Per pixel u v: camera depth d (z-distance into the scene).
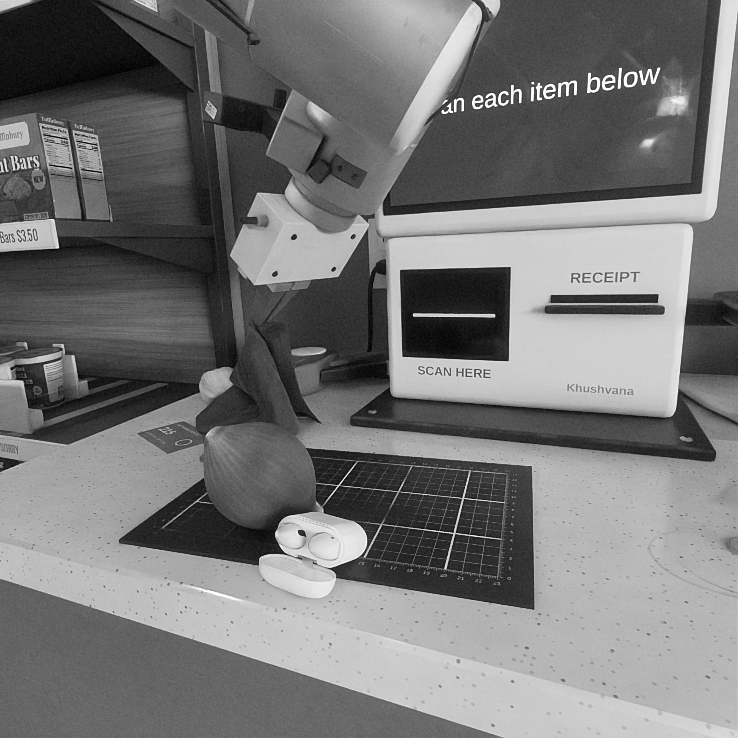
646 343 0.494
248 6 0.293
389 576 0.298
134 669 0.378
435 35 0.287
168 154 0.934
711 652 0.237
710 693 0.216
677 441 0.451
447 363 0.576
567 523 0.351
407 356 0.591
